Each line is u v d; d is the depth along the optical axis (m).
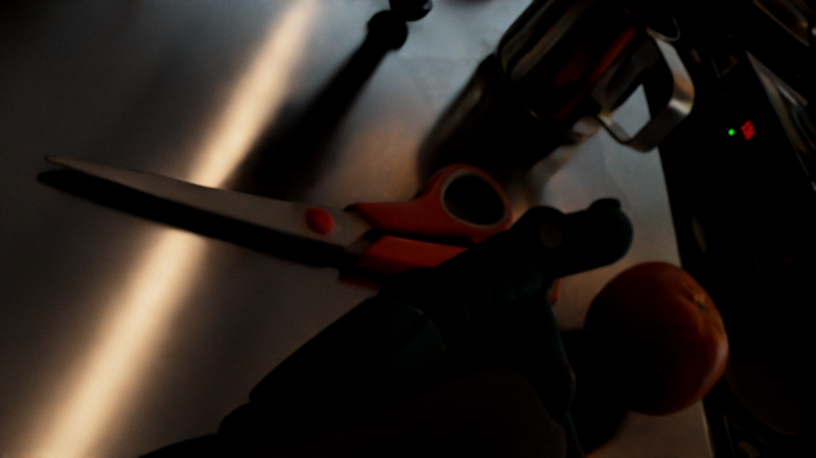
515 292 0.126
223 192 0.249
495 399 0.104
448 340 0.120
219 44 0.320
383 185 0.294
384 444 0.099
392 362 0.111
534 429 0.102
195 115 0.282
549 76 0.362
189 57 0.306
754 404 1.313
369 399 0.107
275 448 0.102
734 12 2.072
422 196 0.282
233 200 0.247
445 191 0.306
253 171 0.272
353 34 0.367
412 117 0.336
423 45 0.388
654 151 0.417
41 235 0.219
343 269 0.253
